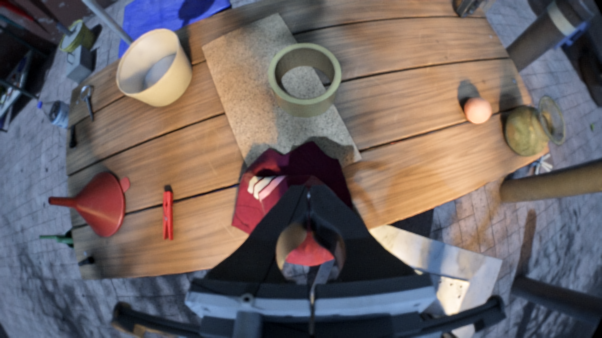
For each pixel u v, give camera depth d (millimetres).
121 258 323
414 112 330
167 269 316
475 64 337
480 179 306
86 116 374
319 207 118
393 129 328
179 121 351
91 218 290
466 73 335
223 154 338
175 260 318
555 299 485
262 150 332
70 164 359
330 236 113
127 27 1214
